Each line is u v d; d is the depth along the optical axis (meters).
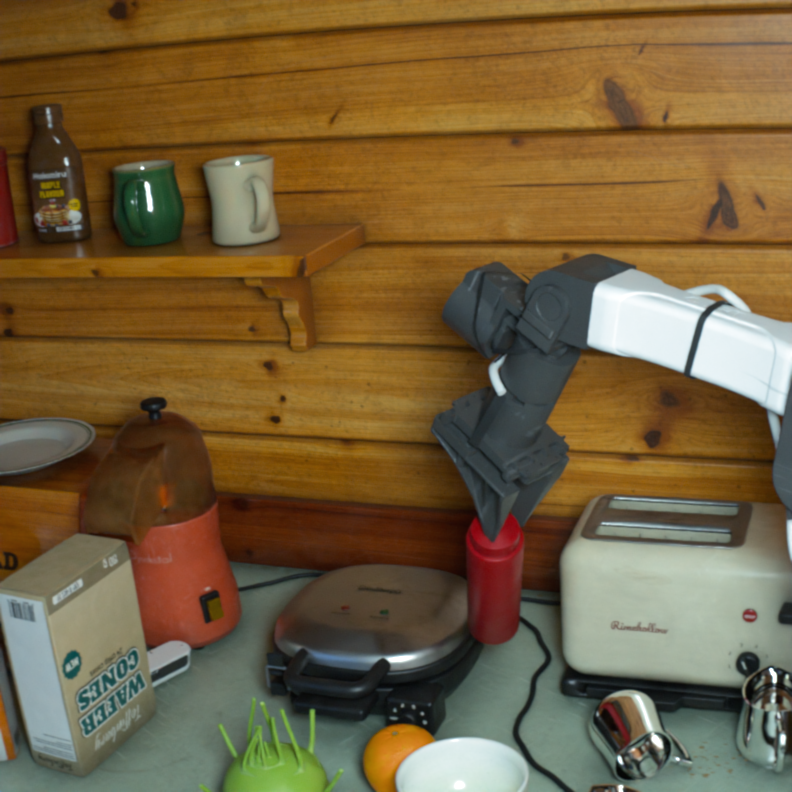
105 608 1.297
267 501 1.700
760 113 1.337
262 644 1.527
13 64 1.650
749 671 1.235
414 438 1.613
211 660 1.499
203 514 1.494
